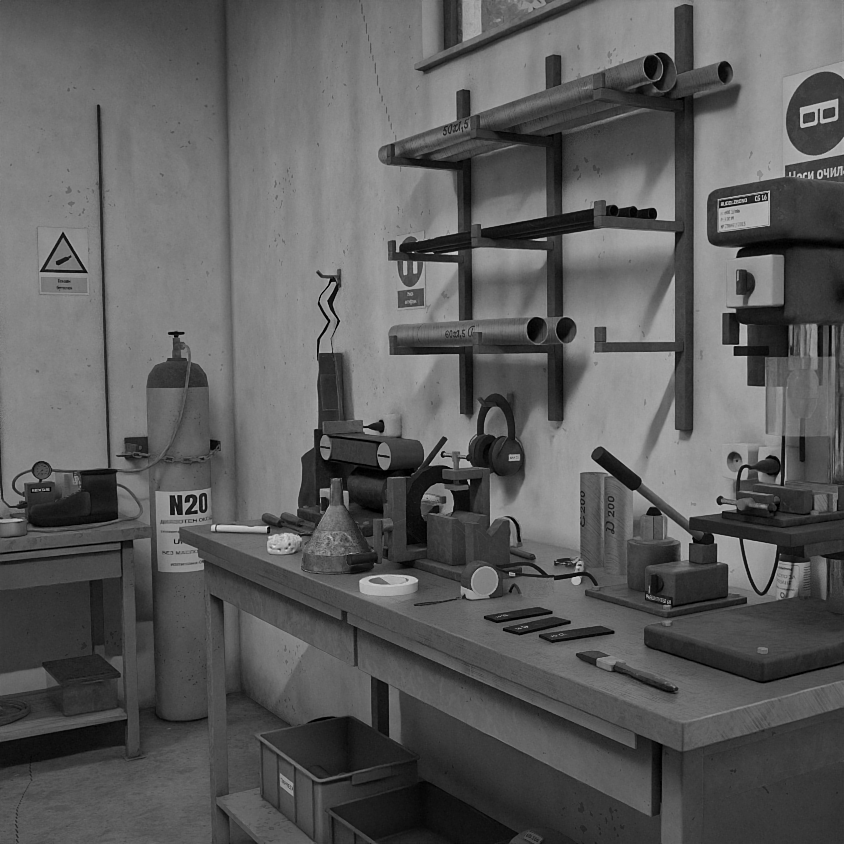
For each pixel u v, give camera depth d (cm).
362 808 265.5
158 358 419.7
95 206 404.5
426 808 275.2
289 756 302.4
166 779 351.3
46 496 381.7
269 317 402.2
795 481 174.4
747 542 210.8
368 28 329.4
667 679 153.1
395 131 318.4
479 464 273.4
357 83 336.8
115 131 406.9
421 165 278.4
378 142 327.2
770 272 158.1
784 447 185.8
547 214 255.4
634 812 242.1
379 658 210.7
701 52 215.3
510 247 247.7
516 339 238.2
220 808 297.9
